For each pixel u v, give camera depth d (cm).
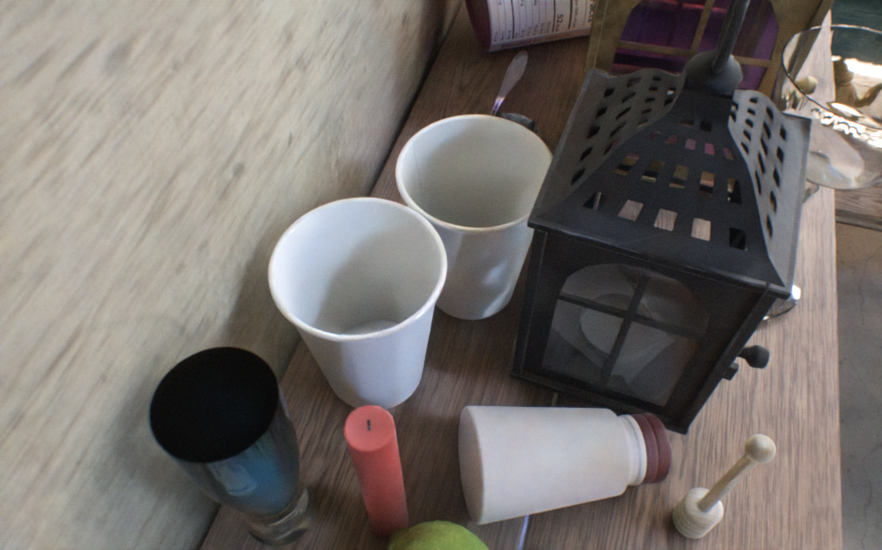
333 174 46.5
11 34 19.7
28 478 24.7
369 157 53.0
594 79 36.2
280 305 34.3
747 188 28.7
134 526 32.5
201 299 33.5
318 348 36.2
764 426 42.6
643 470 37.8
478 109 58.9
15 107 20.4
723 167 28.7
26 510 25.0
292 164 39.9
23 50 20.2
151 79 26.0
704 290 31.2
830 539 38.8
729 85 27.8
